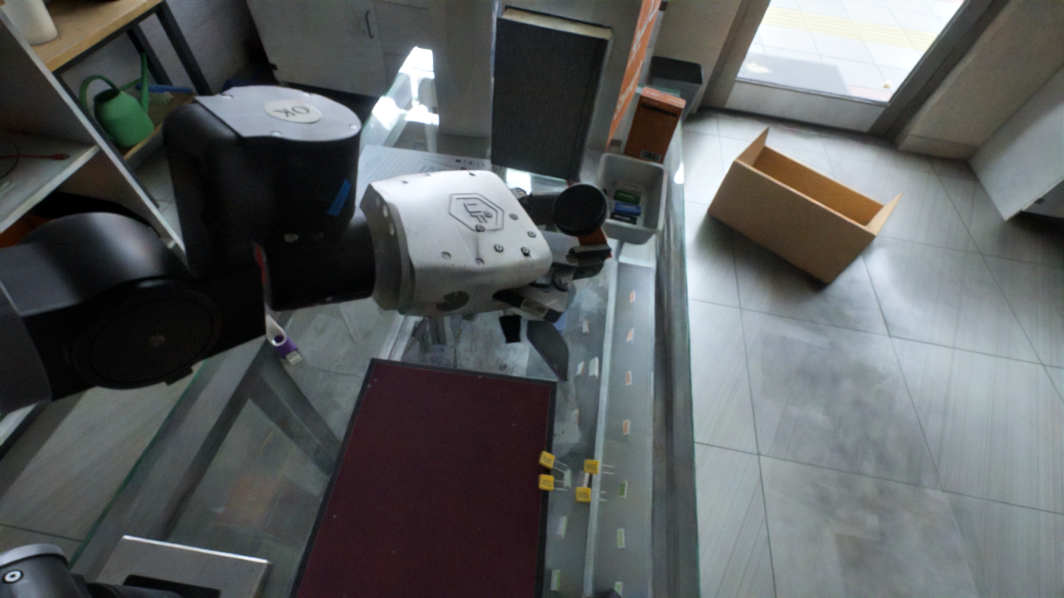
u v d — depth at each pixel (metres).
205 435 0.479
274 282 0.228
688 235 2.070
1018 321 1.938
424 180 0.303
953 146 2.554
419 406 0.501
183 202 0.197
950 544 1.387
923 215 2.295
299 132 0.193
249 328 0.226
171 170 0.192
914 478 1.499
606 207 0.343
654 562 0.465
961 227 2.266
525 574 0.418
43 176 1.270
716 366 1.682
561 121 0.667
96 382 0.179
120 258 0.180
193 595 0.375
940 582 1.324
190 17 2.143
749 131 2.601
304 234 0.217
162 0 1.701
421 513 0.440
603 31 0.588
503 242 0.290
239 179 0.185
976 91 2.327
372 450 0.470
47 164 1.298
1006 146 2.391
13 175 1.263
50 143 1.348
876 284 1.991
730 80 2.559
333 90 2.424
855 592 1.290
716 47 2.367
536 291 0.305
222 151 0.175
